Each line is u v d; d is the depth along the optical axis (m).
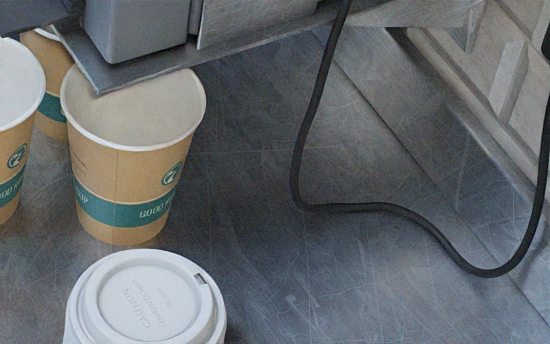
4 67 1.011
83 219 1.036
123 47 0.884
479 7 1.018
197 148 1.105
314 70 1.172
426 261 1.062
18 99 1.019
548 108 0.949
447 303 1.040
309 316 1.019
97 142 0.950
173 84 1.015
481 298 1.047
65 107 0.963
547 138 0.961
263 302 1.022
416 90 1.092
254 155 1.107
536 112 1.005
